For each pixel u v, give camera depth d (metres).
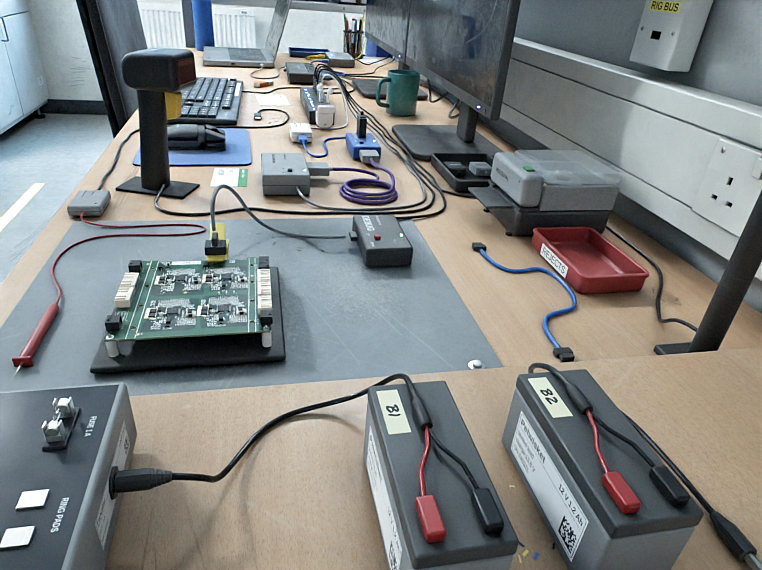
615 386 0.375
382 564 0.250
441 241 0.702
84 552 0.208
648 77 0.739
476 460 0.241
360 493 0.283
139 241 0.637
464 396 0.355
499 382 0.370
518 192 0.704
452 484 0.229
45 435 0.237
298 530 0.262
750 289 0.628
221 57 1.764
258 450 0.303
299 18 3.841
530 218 0.714
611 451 0.252
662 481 0.231
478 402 0.351
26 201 2.497
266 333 0.458
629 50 0.814
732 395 0.376
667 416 0.352
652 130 0.700
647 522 0.220
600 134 0.807
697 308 0.598
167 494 0.274
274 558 0.249
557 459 0.259
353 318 0.529
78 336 0.473
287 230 0.693
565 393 0.285
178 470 0.287
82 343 0.465
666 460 0.312
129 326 0.449
